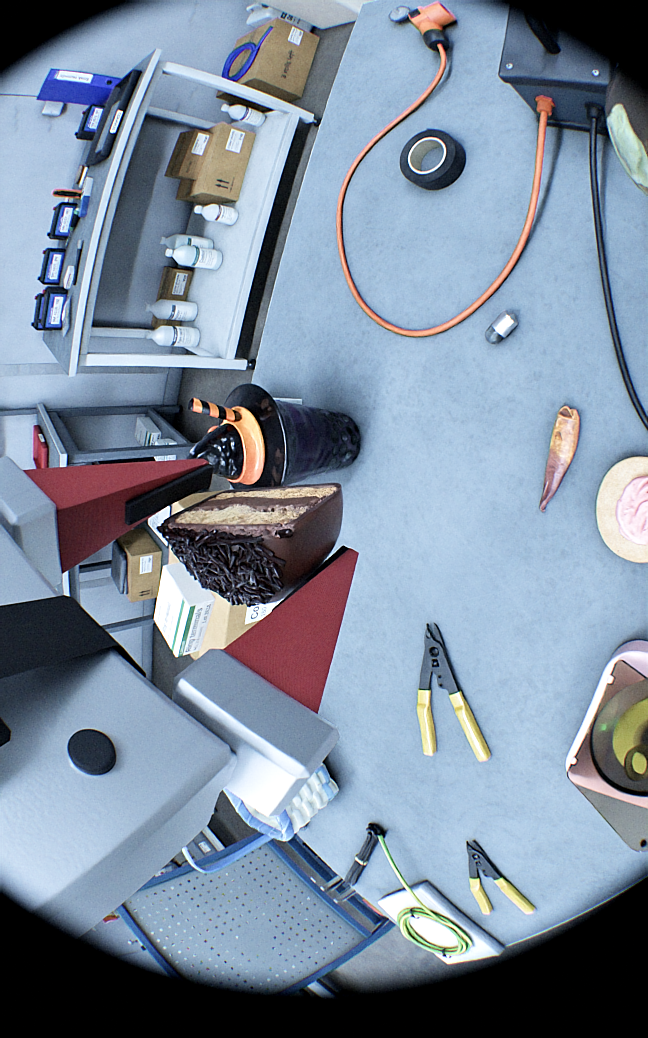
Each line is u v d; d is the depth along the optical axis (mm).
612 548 286
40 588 62
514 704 365
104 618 2746
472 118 324
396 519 455
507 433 361
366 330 459
